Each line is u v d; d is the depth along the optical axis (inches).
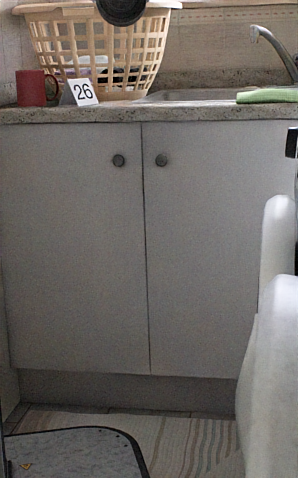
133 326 87.01
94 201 83.98
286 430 19.28
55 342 89.44
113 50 83.86
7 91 87.48
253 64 99.68
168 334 86.45
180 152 80.73
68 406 93.52
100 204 83.93
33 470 60.79
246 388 45.13
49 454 63.06
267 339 22.20
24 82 82.38
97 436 65.65
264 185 79.95
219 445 82.87
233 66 100.22
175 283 84.68
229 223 81.73
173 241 83.45
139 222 83.62
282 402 19.92
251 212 80.97
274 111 76.63
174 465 79.32
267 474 18.49
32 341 89.98
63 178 83.96
